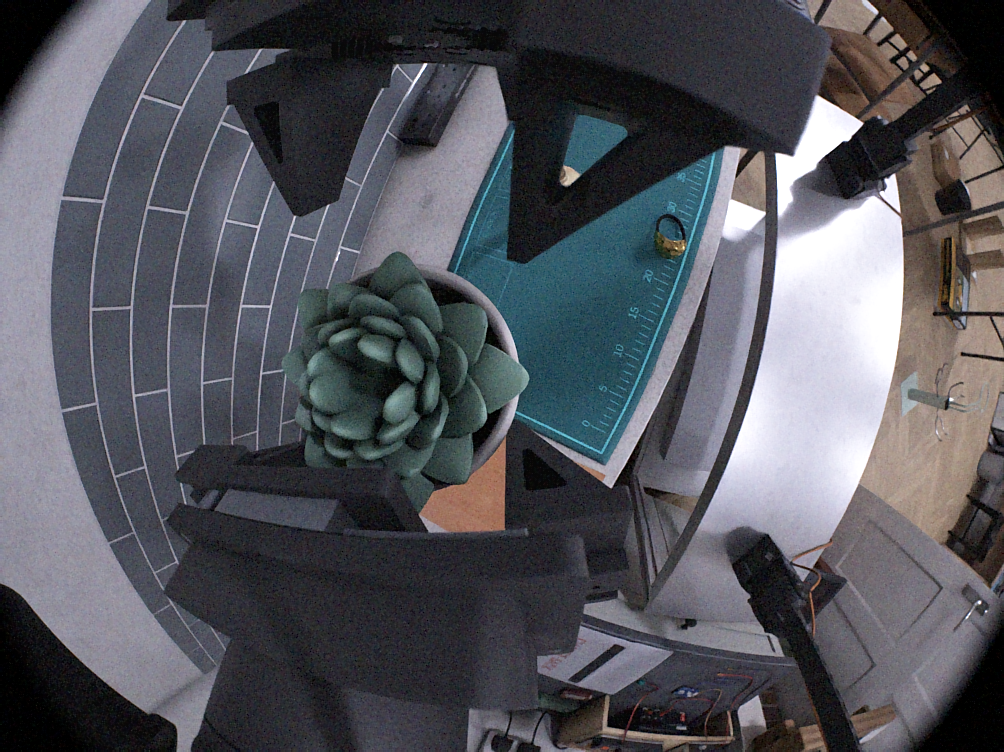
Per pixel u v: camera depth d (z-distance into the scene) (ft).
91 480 0.414
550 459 0.292
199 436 0.936
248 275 0.954
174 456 0.817
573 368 1.252
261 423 1.291
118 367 0.517
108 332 0.454
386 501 0.179
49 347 0.239
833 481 1.127
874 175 0.577
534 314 1.271
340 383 0.245
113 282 0.427
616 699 1.478
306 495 0.184
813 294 1.100
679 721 1.198
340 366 0.256
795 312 1.158
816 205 0.994
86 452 0.401
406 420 0.244
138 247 0.476
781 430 1.252
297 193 0.210
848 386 1.061
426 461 0.280
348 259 1.450
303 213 0.227
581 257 1.182
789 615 0.737
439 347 0.281
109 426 0.502
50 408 0.256
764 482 1.306
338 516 0.178
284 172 0.196
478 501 1.471
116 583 0.443
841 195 0.898
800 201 1.033
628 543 2.606
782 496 1.267
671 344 1.126
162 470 0.758
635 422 1.207
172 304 0.678
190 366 0.825
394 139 1.277
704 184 0.970
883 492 2.468
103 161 0.228
